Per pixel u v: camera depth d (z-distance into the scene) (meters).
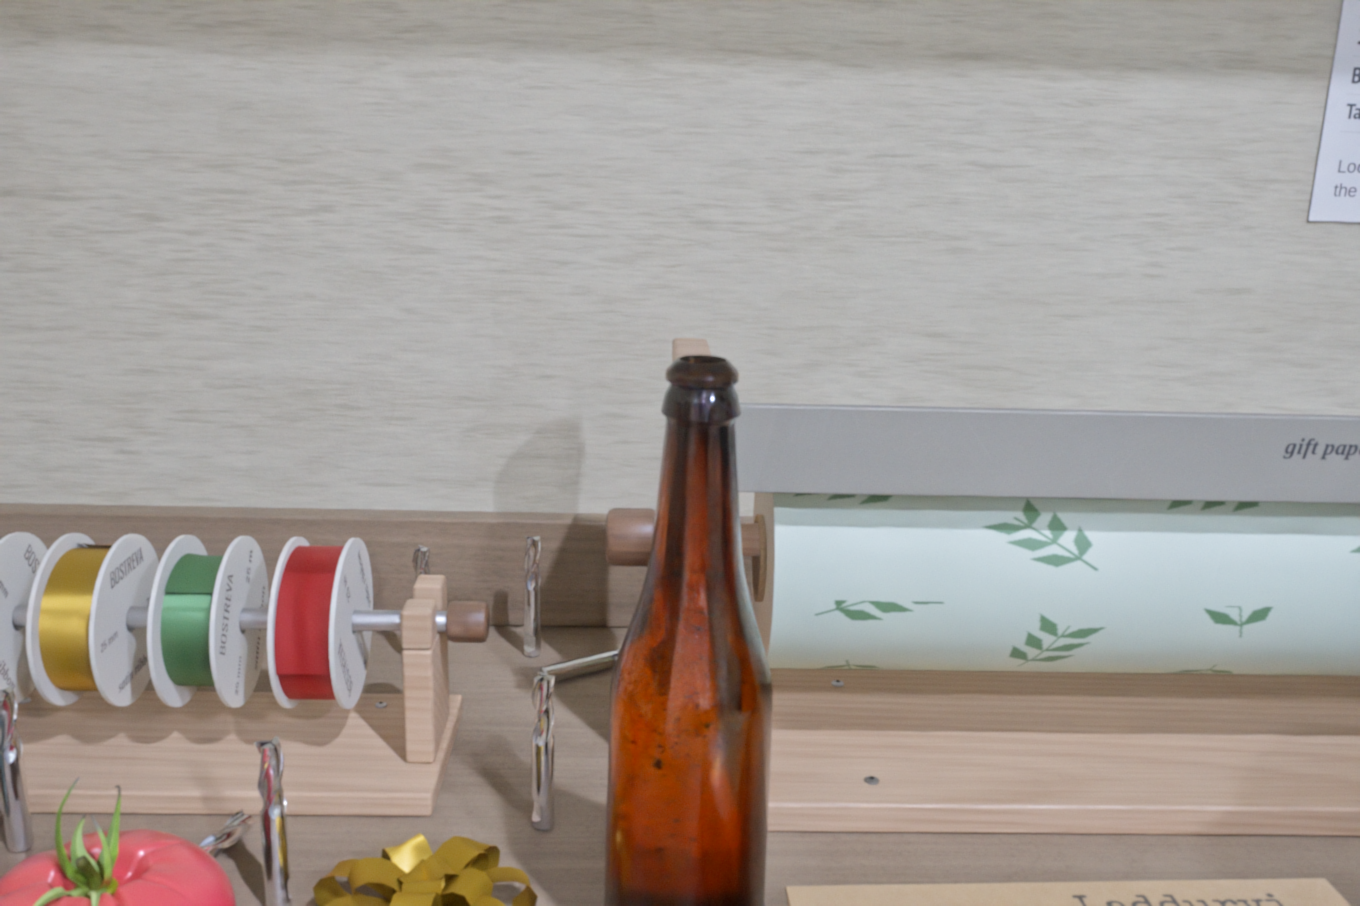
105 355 0.726
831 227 0.719
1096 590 0.539
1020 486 0.521
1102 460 0.519
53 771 0.556
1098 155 0.713
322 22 0.681
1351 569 0.543
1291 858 0.537
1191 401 0.753
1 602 0.555
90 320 0.720
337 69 0.688
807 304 0.730
